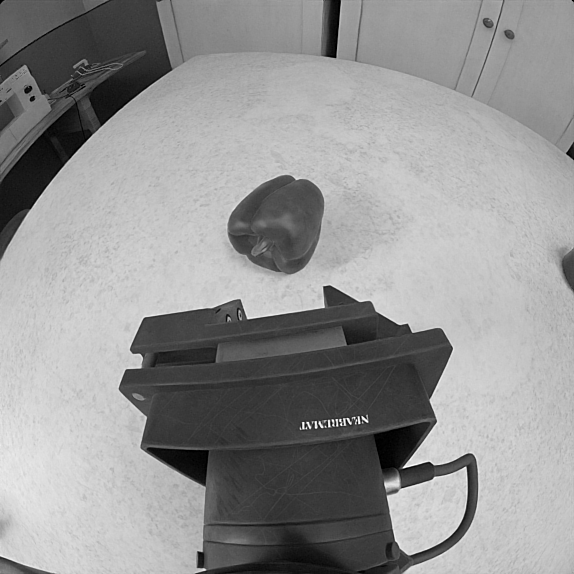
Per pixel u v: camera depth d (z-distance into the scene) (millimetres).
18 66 500
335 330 83
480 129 397
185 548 147
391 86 450
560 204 319
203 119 381
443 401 202
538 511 130
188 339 86
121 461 179
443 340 69
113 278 256
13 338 223
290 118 372
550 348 213
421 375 76
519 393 196
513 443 175
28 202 1029
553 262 263
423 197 300
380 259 261
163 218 288
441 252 265
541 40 254
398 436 89
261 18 542
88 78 744
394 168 321
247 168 319
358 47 588
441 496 164
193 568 137
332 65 496
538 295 242
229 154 333
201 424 65
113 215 295
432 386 81
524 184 330
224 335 85
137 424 196
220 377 72
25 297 248
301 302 243
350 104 398
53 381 206
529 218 295
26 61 529
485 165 341
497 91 516
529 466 160
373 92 428
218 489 57
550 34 209
